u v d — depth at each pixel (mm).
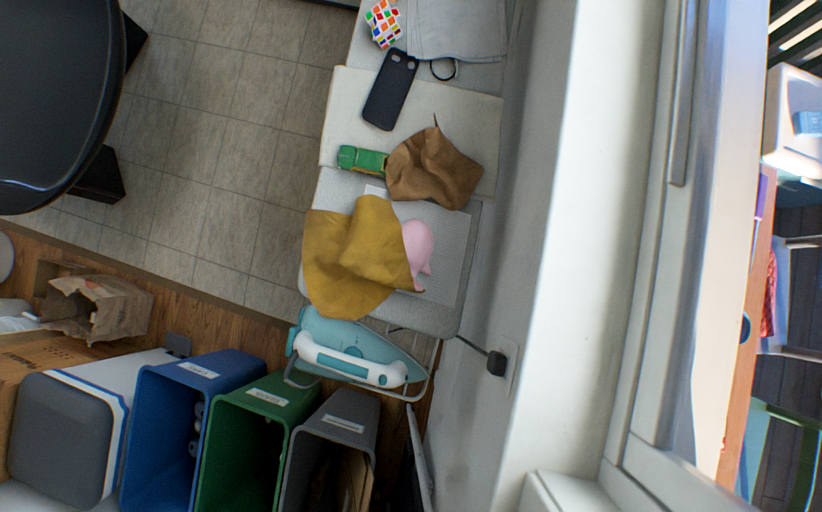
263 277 1640
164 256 1651
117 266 1648
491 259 871
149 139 1682
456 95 761
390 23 704
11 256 1646
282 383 1389
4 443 990
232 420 1201
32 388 979
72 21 1306
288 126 1675
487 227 1011
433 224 749
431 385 1575
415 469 1098
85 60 1296
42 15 1310
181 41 1707
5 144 1285
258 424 1445
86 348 1404
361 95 763
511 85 1021
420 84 763
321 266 736
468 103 758
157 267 1648
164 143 1680
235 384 1276
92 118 1283
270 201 1657
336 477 1505
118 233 1660
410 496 1043
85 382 1069
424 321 740
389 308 742
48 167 1276
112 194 1577
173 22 1714
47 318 1323
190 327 1632
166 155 1676
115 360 1312
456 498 706
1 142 1286
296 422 1174
